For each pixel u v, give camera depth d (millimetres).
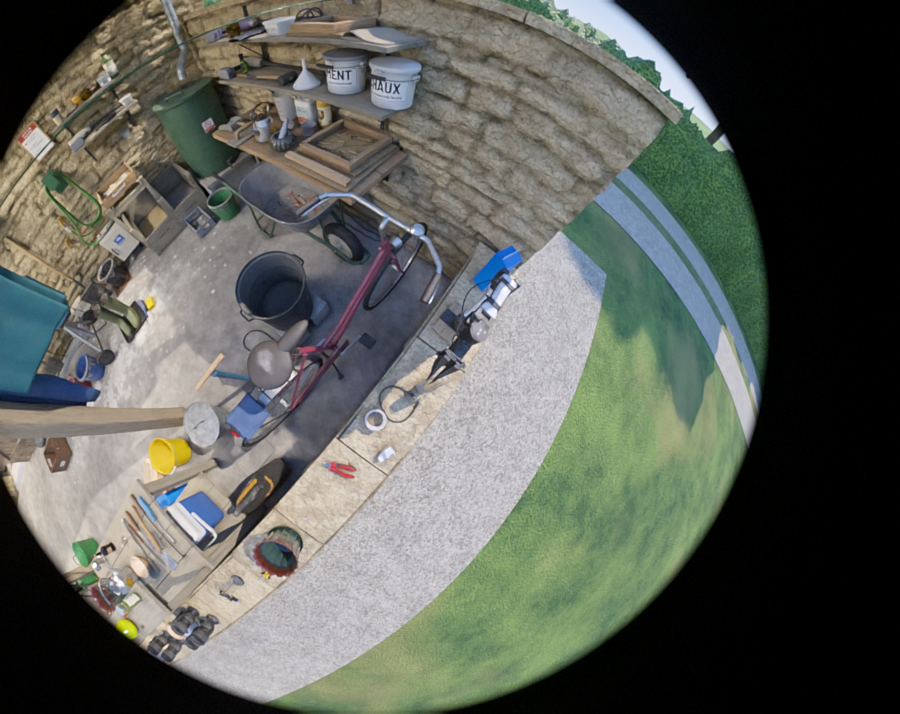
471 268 1290
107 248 1527
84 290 1604
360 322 1803
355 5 530
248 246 1980
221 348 1710
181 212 1898
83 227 1293
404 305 1851
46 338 400
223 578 735
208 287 1857
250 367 758
